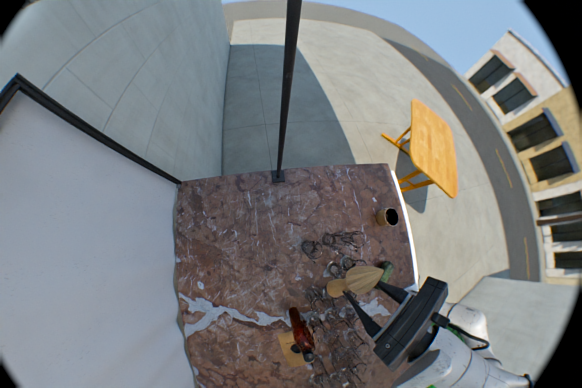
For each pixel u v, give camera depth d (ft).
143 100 1.415
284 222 1.805
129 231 1.050
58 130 0.388
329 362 1.280
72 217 0.532
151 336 0.916
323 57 7.837
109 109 0.923
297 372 1.244
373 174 2.022
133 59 1.062
